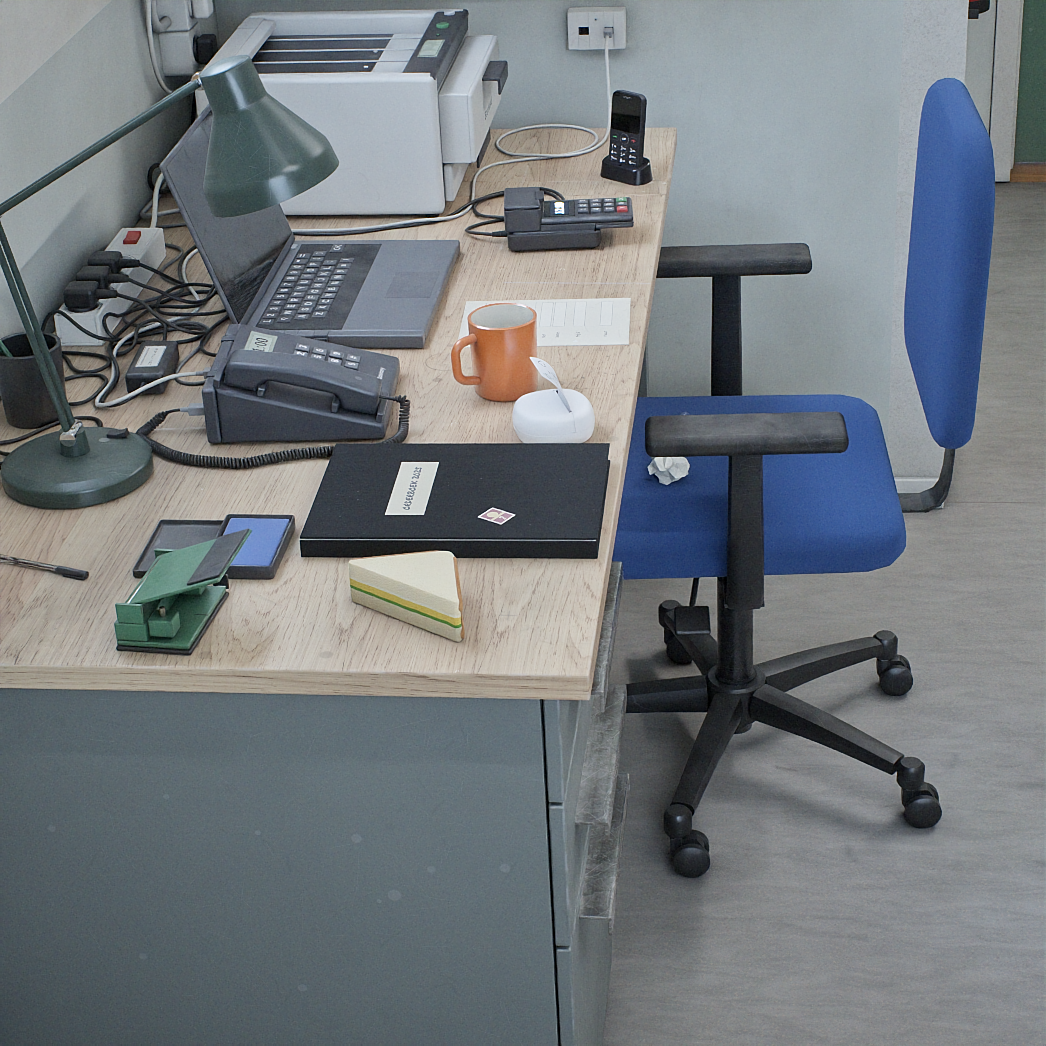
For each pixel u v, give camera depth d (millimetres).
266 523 2219
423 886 2131
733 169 3535
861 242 3570
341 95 2965
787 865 2903
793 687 3131
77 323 2658
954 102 2683
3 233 2251
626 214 2891
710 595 3548
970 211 2541
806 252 3065
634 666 3365
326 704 2041
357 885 2140
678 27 3434
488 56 3142
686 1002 2669
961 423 2660
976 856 2901
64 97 2779
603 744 2291
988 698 3239
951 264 2584
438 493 2243
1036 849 2908
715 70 3460
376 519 2198
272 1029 2242
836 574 3590
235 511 2277
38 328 2298
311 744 2065
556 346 2622
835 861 2905
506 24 3462
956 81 2763
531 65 3490
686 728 3206
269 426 2404
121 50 3013
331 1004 2217
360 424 2398
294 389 2426
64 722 2085
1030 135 5277
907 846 2927
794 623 3457
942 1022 2616
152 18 3103
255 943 2190
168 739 2081
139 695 2060
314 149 2137
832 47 3422
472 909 2138
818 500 2792
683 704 3079
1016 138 5285
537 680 1967
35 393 2460
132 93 3065
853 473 2861
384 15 3247
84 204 2862
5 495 2335
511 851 2099
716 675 3072
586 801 2202
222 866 2147
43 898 2193
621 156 3138
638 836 2975
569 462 2292
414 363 2597
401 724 2043
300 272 2825
